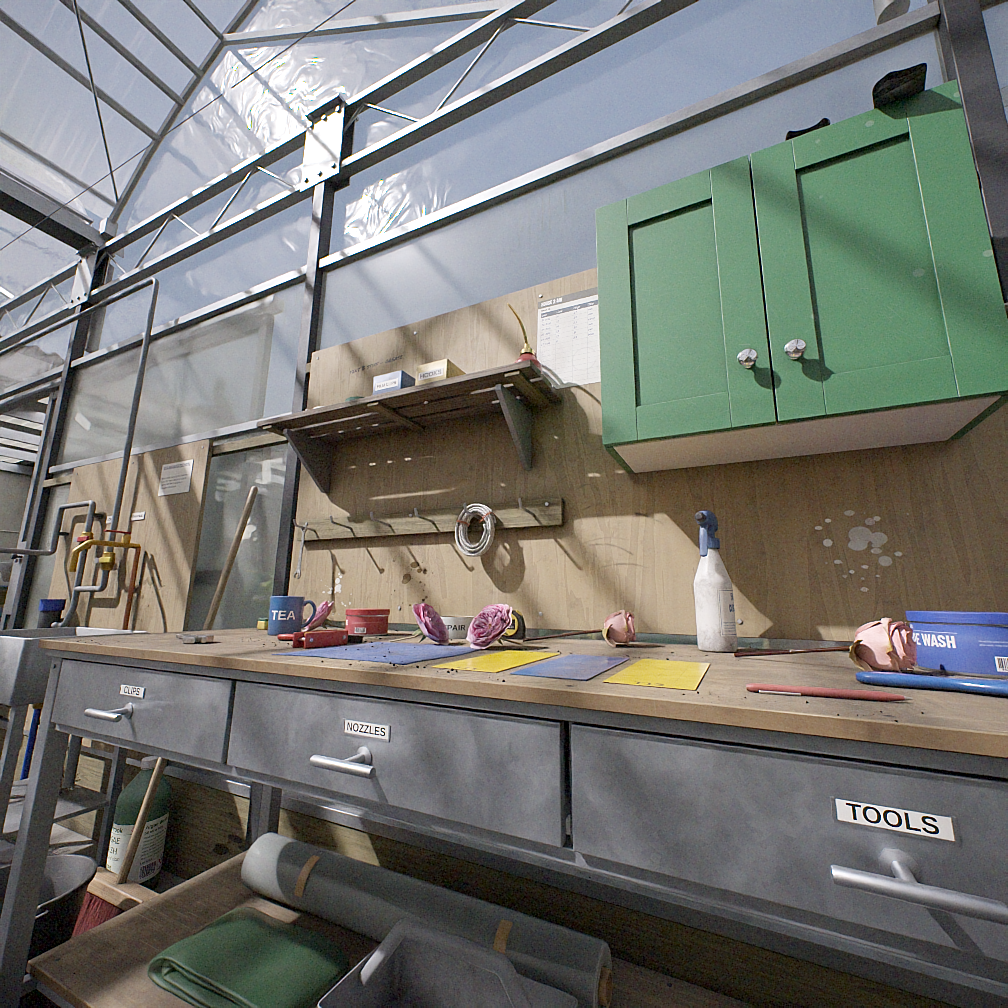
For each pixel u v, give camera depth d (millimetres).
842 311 823
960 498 888
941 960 372
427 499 1434
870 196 837
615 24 1481
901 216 811
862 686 550
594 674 601
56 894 1284
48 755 981
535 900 1125
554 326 1347
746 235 913
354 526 1514
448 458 1428
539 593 1221
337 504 1597
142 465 2191
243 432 1976
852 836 399
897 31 1119
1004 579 842
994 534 859
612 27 1488
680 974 976
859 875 360
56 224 2872
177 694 818
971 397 726
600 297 1028
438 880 1240
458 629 1131
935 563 887
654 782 471
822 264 851
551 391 1239
